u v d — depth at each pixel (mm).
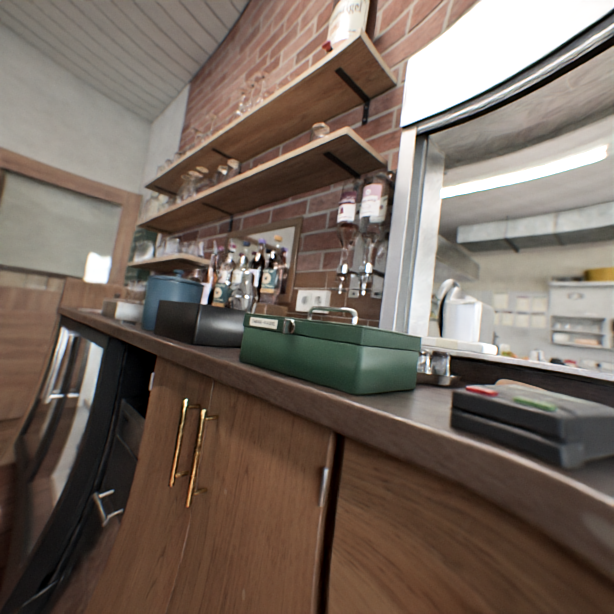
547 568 250
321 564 385
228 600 472
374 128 1134
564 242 3573
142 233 2580
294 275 1295
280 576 412
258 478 471
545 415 250
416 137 993
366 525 339
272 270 1255
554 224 3343
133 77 2763
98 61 2725
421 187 958
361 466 355
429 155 972
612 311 3930
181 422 598
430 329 1479
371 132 1141
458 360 787
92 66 2794
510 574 261
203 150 1699
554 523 231
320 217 1256
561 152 2503
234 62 2090
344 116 1255
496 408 273
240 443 516
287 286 1303
